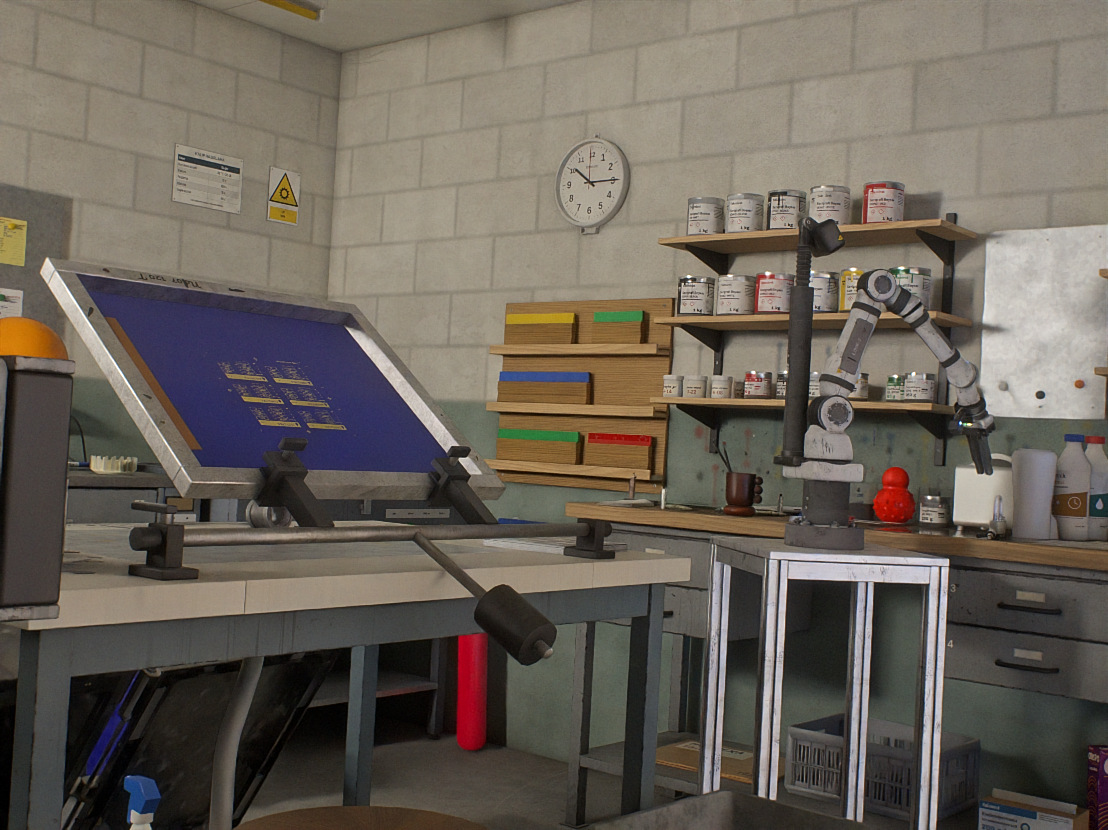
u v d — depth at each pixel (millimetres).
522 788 4106
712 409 4149
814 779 3539
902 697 3727
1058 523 3200
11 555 901
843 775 3108
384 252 5190
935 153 3754
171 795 2929
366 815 1545
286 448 1789
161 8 4772
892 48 3856
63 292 1931
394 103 5200
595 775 4319
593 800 4013
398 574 1764
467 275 4896
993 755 3554
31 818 1408
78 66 4532
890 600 3766
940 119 3750
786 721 3956
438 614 1873
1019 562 2965
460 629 1907
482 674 4563
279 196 5191
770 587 2679
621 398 4392
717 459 4160
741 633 3524
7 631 2379
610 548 2300
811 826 2122
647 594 2254
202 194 4921
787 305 3827
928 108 3774
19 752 1422
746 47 4176
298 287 5278
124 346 1936
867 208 3669
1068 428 3476
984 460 3038
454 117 4985
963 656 3031
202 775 2973
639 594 2236
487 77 4887
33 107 4413
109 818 2807
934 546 3052
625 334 4348
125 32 4665
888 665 3759
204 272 4940
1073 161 3506
